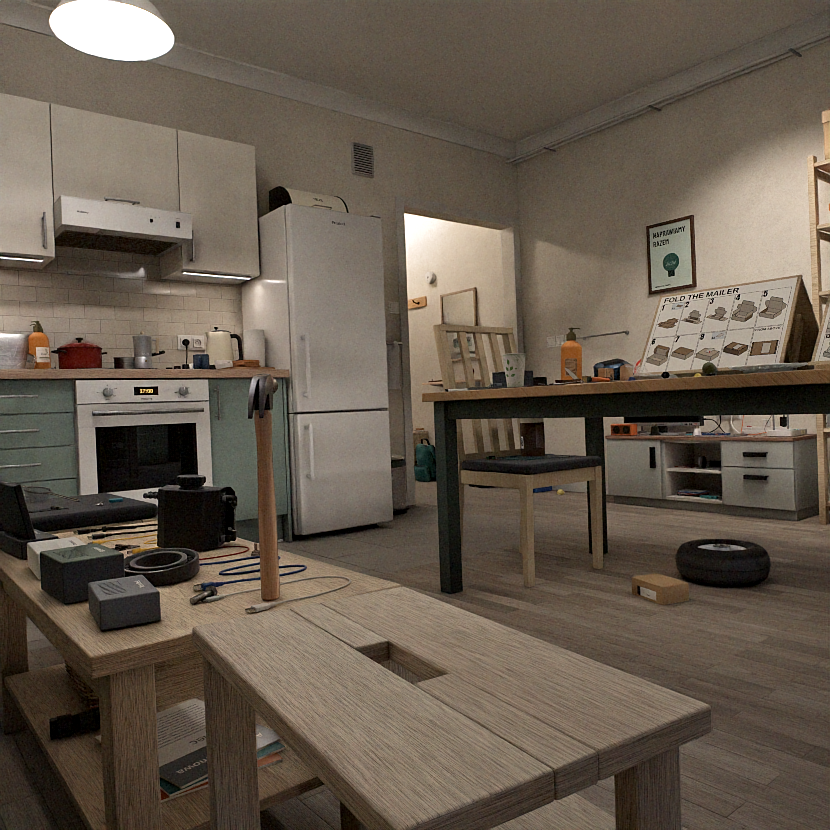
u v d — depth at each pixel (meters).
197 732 1.216
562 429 5.423
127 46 2.632
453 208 5.239
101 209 3.248
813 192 3.591
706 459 4.474
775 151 4.097
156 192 3.556
